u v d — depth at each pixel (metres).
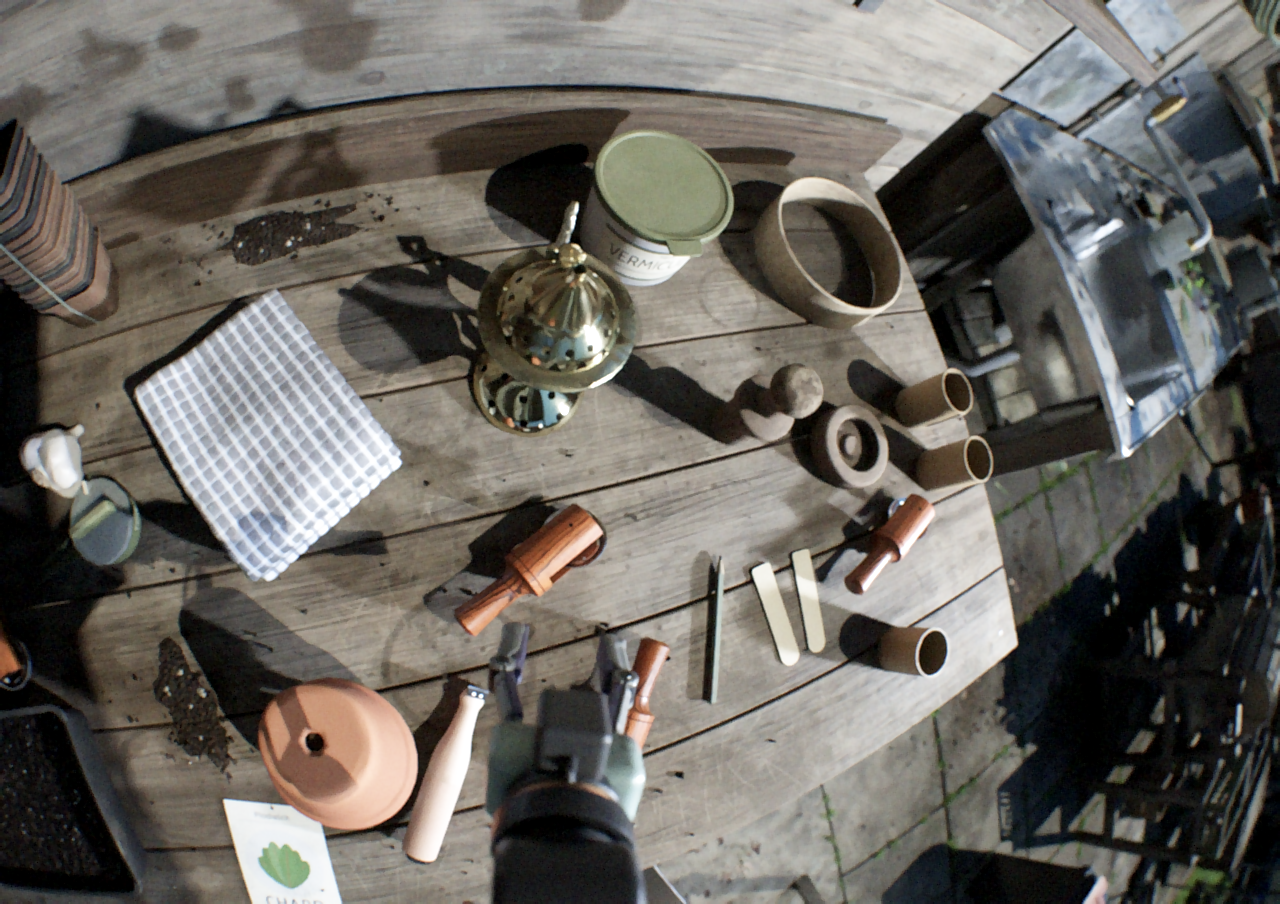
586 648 0.424
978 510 0.597
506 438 0.447
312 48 0.309
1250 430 3.842
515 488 0.440
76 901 0.184
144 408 0.288
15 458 0.285
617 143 0.439
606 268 0.359
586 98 0.448
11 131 0.166
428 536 0.409
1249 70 0.501
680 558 0.468
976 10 0.400
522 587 0.391
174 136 0.316
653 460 0.482
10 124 0.162
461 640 0.397
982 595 0.571
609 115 0.469
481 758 0.376
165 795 0.273
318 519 0.338
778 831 1.198
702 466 0.495
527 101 0.428
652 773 0.412
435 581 0.402
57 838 0.184
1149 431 0.694
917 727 1.401
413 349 0.439
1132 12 0.436
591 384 0.336
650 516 0.469
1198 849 0.919
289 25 0.278
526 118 0.442
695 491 0.487
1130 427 0.666
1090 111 0.743
